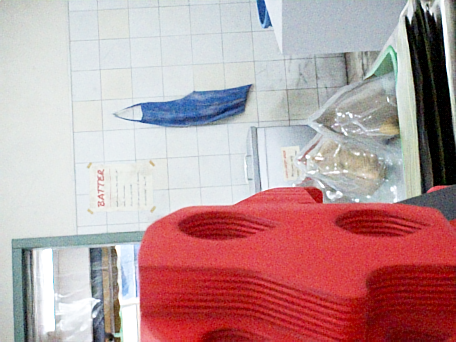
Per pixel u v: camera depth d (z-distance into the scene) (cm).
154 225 6.1
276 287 5.3
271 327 5.4
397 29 124.3
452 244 5.8
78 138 629.3
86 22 643.0
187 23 645.6
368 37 229.3
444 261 5.6
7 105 631.3
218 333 5.4
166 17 645.8
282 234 6.0
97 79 636.6
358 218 6.5
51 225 618.8
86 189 623.7
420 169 103.3
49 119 630.7
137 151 629.3
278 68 642.6
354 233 6.5
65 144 628.3
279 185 581.2
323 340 5.2
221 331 5.4
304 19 226.1
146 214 622.4
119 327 1679.6
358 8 225.8
